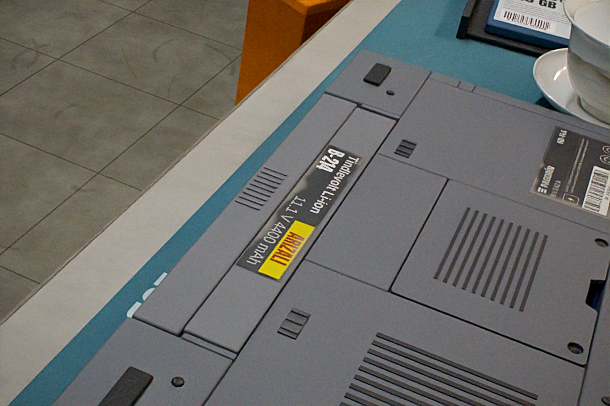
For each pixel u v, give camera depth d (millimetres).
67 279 428
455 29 698
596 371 383
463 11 681
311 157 479
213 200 488
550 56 634
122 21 2491
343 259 417
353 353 371
